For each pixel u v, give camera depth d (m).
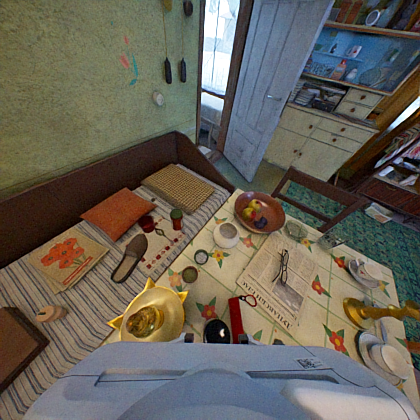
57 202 0.746
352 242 1.574
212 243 0.552
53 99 0.590
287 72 1.156
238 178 2.041
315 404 0.058
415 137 1.391
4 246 0.662
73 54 0.573
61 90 0.595
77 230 0.801
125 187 1.017
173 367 0.090
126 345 0.115
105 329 0.593
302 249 0.586
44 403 0.066
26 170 0.630
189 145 1.185
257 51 1.336
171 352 0.106
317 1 0.887
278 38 1.147
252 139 1.702
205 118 2.164
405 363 0.356
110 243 0.795
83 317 0.590
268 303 0.440
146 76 0.832
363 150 1.976
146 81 0.846
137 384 0.080
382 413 0.056
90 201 0.888
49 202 0.717
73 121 0.674
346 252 0.605
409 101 1.551
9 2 0.426
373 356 0.378
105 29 0.609
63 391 0.072
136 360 0.097
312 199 1.956
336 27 1.364
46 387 0.477
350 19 1.363
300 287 0.483
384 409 0.057
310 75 1.645
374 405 0.058
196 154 1.204
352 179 2.102
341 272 0.544
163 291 0.255
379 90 1.445
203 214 1.005
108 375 0.087
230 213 0.658
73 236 0.765
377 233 1.708
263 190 1.939
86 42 0.585
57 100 0.600
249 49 1.396
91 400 0.067
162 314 0.235
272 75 1.270
